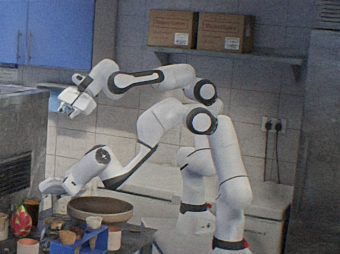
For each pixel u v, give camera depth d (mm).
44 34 4584
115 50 4711
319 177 3472
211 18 4061
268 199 3835
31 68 5070
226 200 2713
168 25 4202
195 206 3284
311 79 3422
